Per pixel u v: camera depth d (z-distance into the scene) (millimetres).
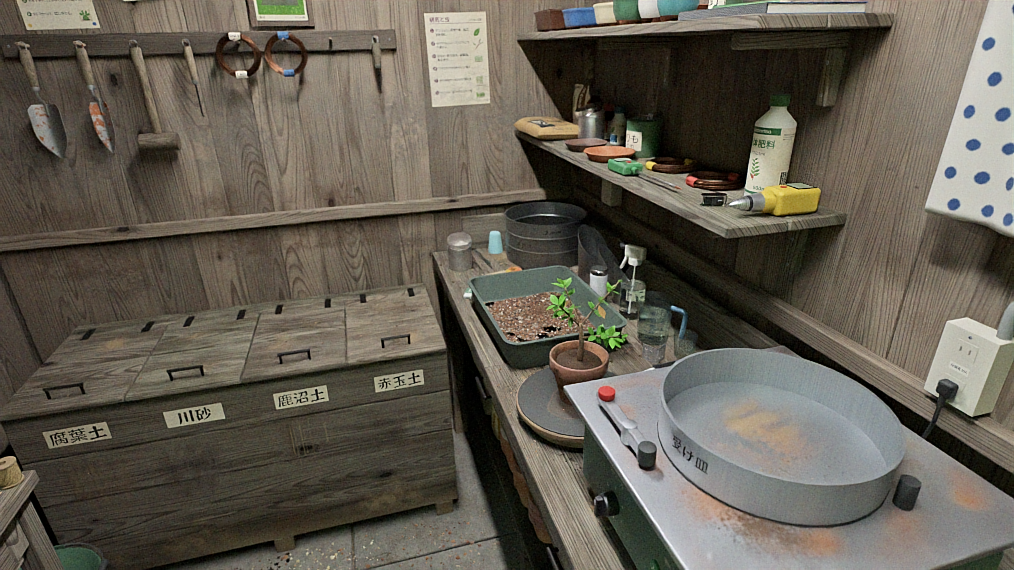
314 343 1709
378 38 1784
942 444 884
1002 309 775
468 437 2349
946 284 845
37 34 1546
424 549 1830
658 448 765
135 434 1534
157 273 1891
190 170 1797
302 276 2033
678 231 1546
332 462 1748
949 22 793
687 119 1437
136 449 1551
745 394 868
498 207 2141
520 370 1324
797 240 1091
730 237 945
